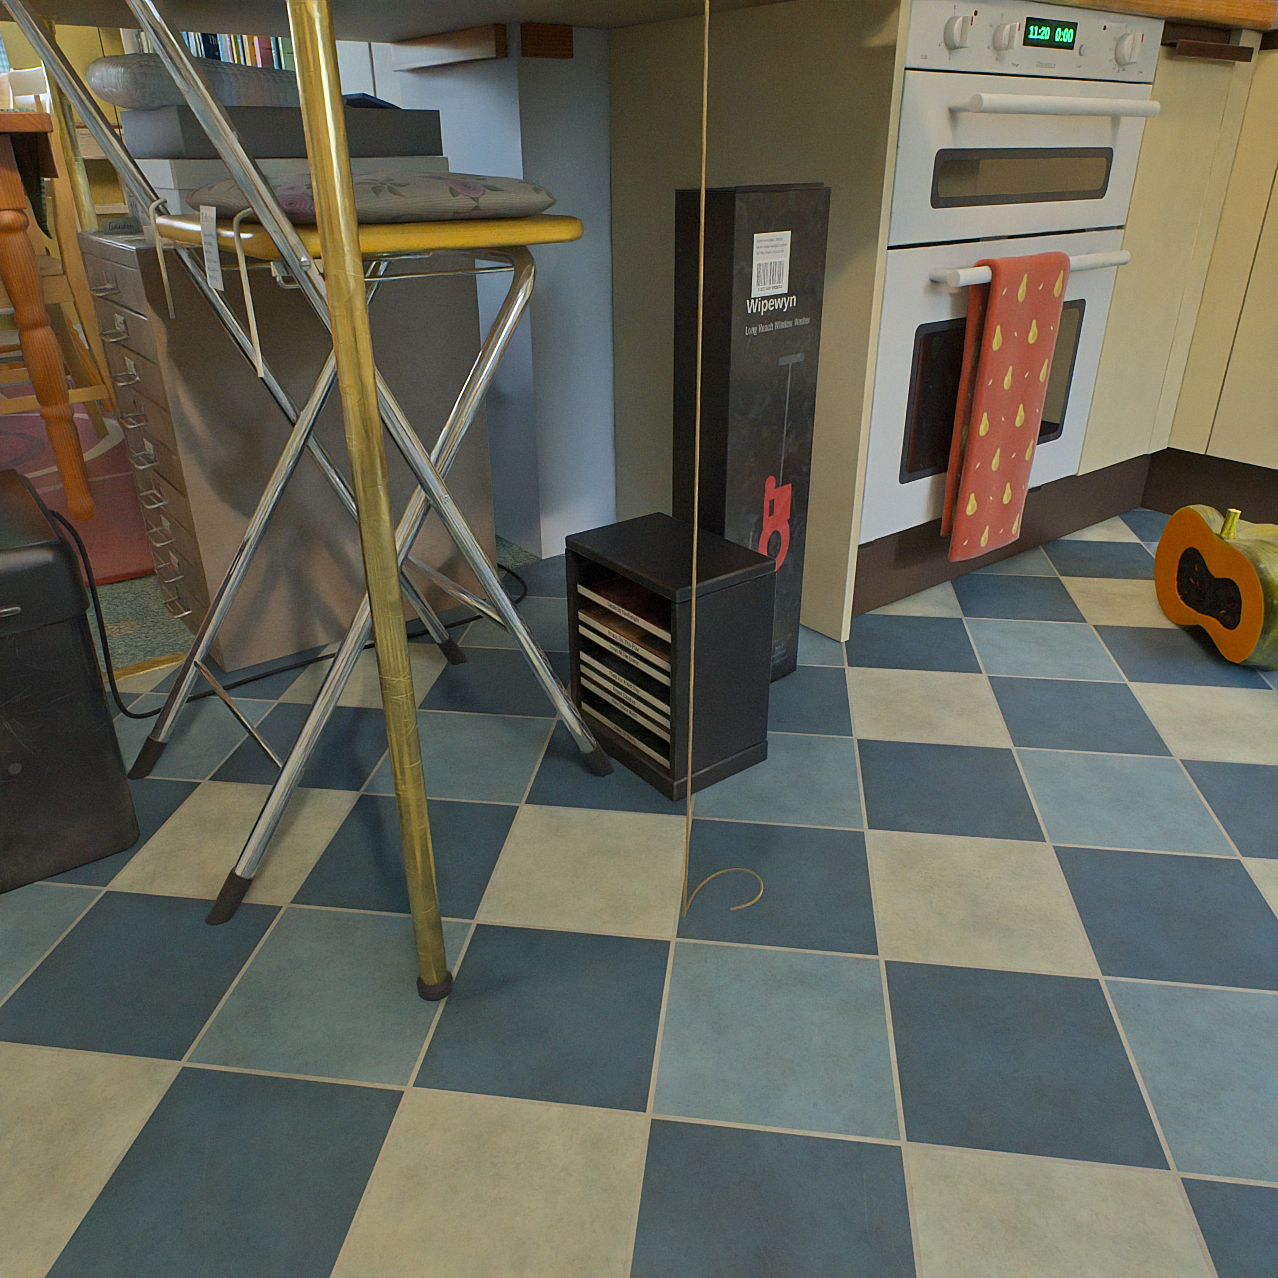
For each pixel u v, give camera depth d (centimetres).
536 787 121.0
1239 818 114.6
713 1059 84.7
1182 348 189.9
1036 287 142.6
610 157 168.1
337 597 154.9
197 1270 69.0
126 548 192.9
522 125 156.7
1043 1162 75.9
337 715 136.8
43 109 225.8
